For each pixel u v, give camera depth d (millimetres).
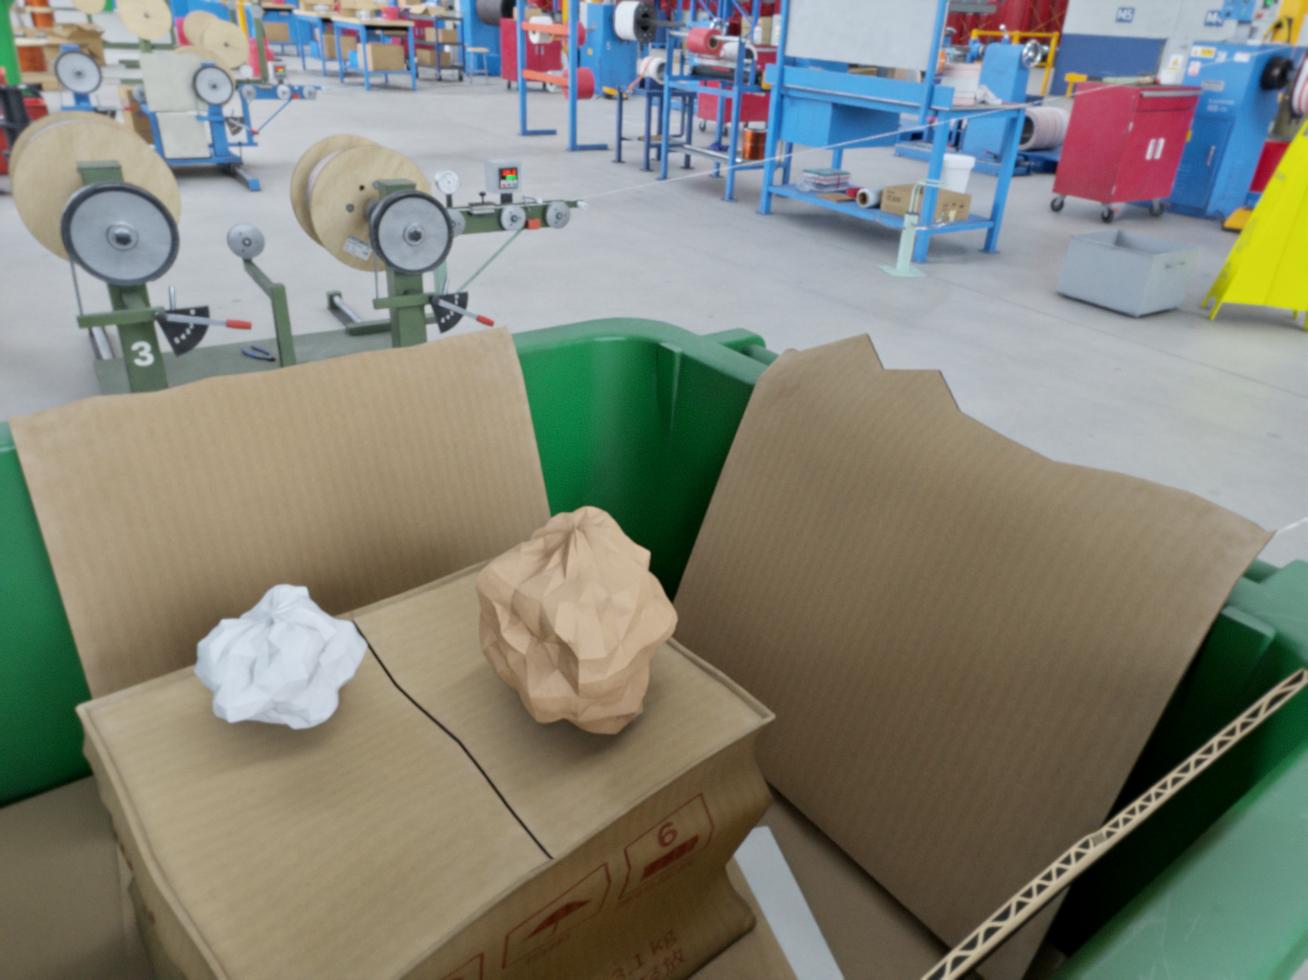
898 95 5010
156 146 6204
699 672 458
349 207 2975
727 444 672
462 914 347
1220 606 409
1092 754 439
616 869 386
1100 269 4452
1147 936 265
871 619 534
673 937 450
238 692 383
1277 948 266
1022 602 470
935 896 492
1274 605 420
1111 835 270
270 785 390
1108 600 440
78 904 499
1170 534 432
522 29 8600
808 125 5732
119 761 388
